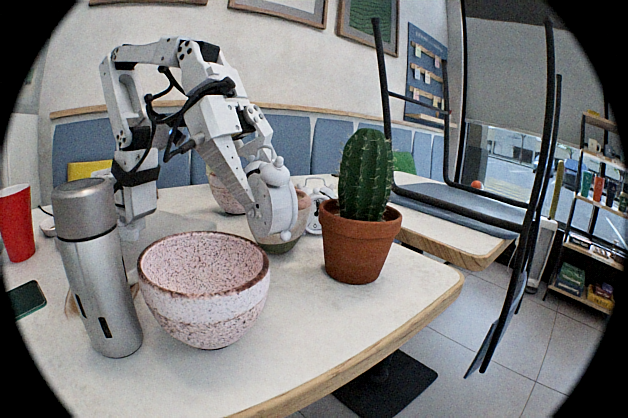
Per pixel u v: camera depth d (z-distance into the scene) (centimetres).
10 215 19.4
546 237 152.0
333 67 142.7
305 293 28.5
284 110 126.3
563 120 142.2
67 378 11.4
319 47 133.4
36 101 57.9
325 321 24.3
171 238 21.2
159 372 15.7
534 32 138.3
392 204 64.7
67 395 10.0
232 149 23.9
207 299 14.8
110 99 26.3
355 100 159.0
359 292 29.3
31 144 56.7
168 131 26.9
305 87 136.3
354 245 28.4
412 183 93.7
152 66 88.9
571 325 112.5
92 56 70.3
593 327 102.3
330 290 29.4
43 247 27.2
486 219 50.4
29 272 20.8
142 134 29.0
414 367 103.2
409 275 33.3
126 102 29.5
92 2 57.2
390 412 80.7
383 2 147.7
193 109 22.0
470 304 151.1
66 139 70.3
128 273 24.3
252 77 117.8
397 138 181.5
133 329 16.7
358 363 19.9
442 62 83.0
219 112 22.5
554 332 111.2
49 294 19.1
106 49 73.2
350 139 28.8
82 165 73.2
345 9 132.8
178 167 102.5
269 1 106.6
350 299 27.9
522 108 170.2
